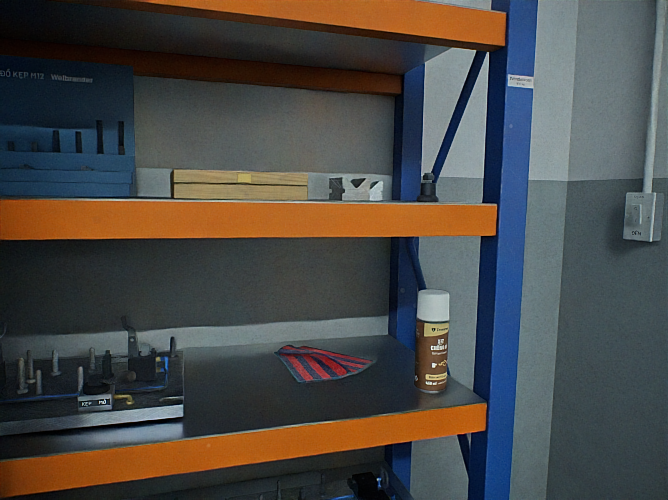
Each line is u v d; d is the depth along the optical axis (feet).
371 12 2.640
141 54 3.648
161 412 2.757
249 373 3.551
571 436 5.117
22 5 2.785
